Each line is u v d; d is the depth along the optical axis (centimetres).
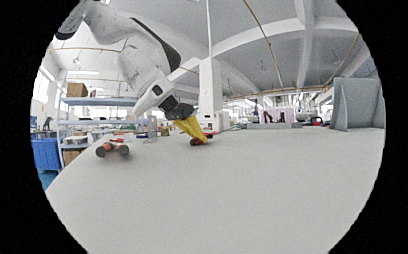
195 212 5.5
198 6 161.9
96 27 8.7
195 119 24.8
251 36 244.6
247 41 256.8
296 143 21.8
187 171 12.6
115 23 12.0
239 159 16.5
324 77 405.1
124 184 7.5
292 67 431.0
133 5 103.1
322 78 429.2
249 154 18.7
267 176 9.6
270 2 113.2
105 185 6.1
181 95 1091.2
